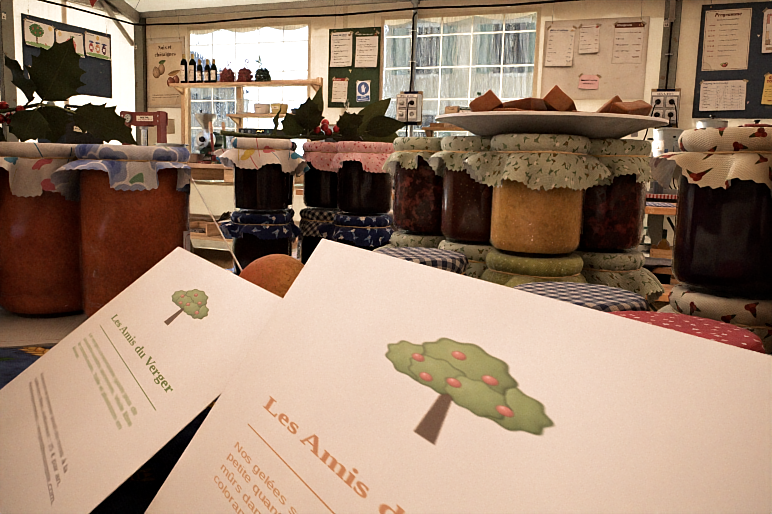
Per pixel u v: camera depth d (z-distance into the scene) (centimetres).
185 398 26.3
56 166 59.8
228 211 645.9
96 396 31.4
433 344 17.1
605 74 524.5
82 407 31.2
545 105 53.9
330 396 19.1
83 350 37.8
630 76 517.8
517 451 13.4
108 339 37.0
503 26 551.7
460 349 16.3
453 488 14.0
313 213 88.1
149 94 693.1
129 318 37.9
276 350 22.9
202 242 691.6
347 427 17.7
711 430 10.9
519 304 15.7
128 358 33.1
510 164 47.3
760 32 481.9
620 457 11.7
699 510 10.3
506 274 49.7
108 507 29.7
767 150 33.7
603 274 52.5
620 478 11.5
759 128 33.7
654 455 11.3
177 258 42.3
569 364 13.7
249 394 22.6
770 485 9.8
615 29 518.0
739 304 34.9
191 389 26.7
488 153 49.4
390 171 65.1
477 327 16.3
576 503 11.8
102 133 77.2
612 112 50.6
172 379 28.4
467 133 573.1
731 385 11.0
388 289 20.0
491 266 51.0
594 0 523.4
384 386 17.6
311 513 16.9
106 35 654.7
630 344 12.9
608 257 52.3
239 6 637.0
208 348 28.9
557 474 12.4
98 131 77.0
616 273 52.6
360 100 604.9
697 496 10.5
